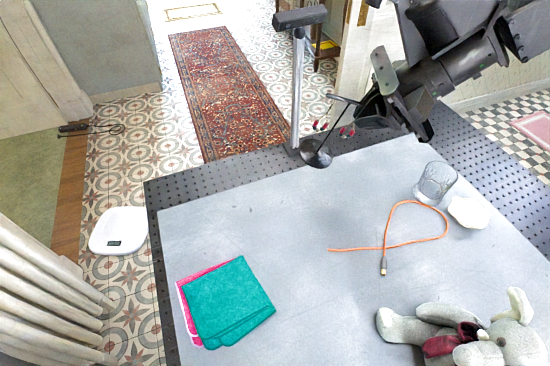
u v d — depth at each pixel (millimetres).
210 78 2551
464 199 738
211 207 747
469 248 675
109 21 1935
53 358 870
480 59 281
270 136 2047
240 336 546
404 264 648
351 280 624
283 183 802
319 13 592
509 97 2380
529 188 798
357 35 1222
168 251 665
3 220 987
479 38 272
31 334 729
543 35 249
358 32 1213
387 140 924
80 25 1886
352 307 587
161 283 616
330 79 2570
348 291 608
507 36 268
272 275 630
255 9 3684
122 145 1987
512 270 638
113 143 2000
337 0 2521
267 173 827
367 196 775
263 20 3445
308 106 2299
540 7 231
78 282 1039
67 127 2065
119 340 1198
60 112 2063
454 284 618
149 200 760
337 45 2671
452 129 965
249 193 778
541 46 257
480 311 580
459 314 496
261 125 2126
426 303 536
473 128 970
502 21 256
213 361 522
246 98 2351
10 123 1960
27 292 773
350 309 584
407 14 267
